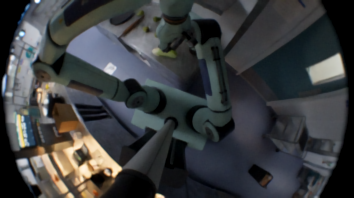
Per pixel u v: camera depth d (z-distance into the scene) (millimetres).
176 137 623
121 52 1826
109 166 726
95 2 69
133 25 861
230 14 547
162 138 230
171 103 648
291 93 913
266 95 1509
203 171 1524
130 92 414
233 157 1532
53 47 77
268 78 1187
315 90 433
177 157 381
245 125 1595
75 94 1029
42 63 77
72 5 52
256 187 1371
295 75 686
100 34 1936
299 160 1289
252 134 1566
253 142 1545
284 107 1161
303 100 687
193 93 1689
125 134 1364
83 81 217
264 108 1612
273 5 346
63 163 592
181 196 874
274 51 778
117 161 765
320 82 313
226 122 381
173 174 294
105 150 767
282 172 1339
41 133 319
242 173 1470
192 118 580
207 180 1494
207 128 435
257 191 1343
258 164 1469
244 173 1466
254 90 1661
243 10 440
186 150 1585
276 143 1319
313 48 251
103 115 1333
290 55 602
